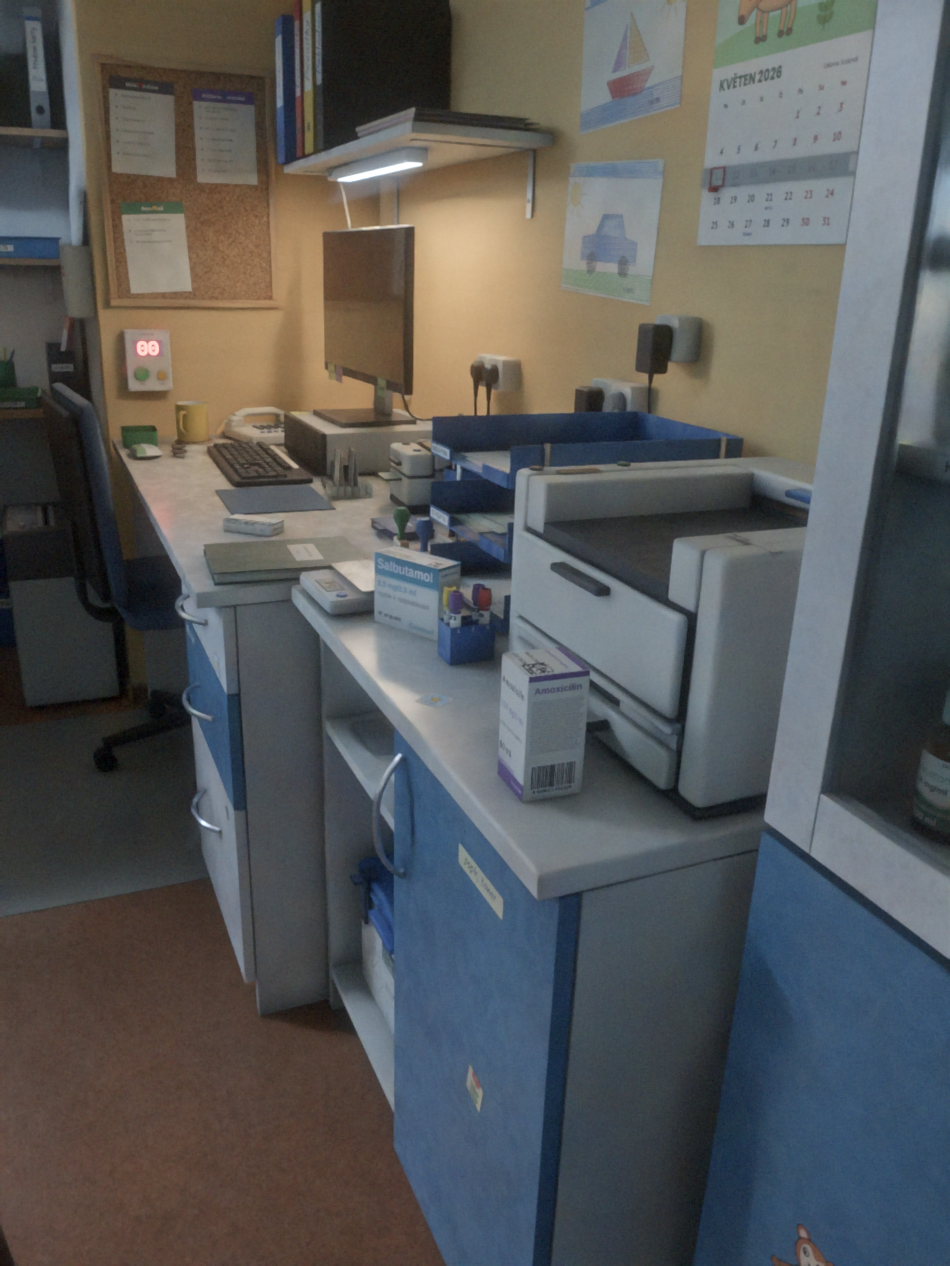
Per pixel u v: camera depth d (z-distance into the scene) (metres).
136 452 2.272
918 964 0.606
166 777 2.408
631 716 0.899
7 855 2.069
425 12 2.077
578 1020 0.822
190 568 1.478
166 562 2.457
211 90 2.387
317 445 2.132
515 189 1.931
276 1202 1.319
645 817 0.838
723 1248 0.841
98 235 2.406
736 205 1.344
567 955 0.794
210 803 1.766
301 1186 1.344
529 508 1.044
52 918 1.879
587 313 1.739
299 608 1.383
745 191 1.324
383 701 1.068
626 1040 0.854
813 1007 0.702
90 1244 1.248
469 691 1.078
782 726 0.701
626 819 0.835
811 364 1.256
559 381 1.858
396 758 1.085
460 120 1.719
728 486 1.096
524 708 0.829
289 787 1.535
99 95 2.295
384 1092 1.507
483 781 0.889
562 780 0.862
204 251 2.502
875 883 0.633
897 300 0.566
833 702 0.651
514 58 1.874
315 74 2.073
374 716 1.501
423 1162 1.201
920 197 0.546
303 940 1.638
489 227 2.054
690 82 1.407
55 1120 1.432
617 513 1.051
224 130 2.428
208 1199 1.319
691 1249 1.001
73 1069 1.526
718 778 0.822
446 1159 1.114
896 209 0.558
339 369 2.386
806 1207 0.731
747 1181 0.798
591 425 1.477
